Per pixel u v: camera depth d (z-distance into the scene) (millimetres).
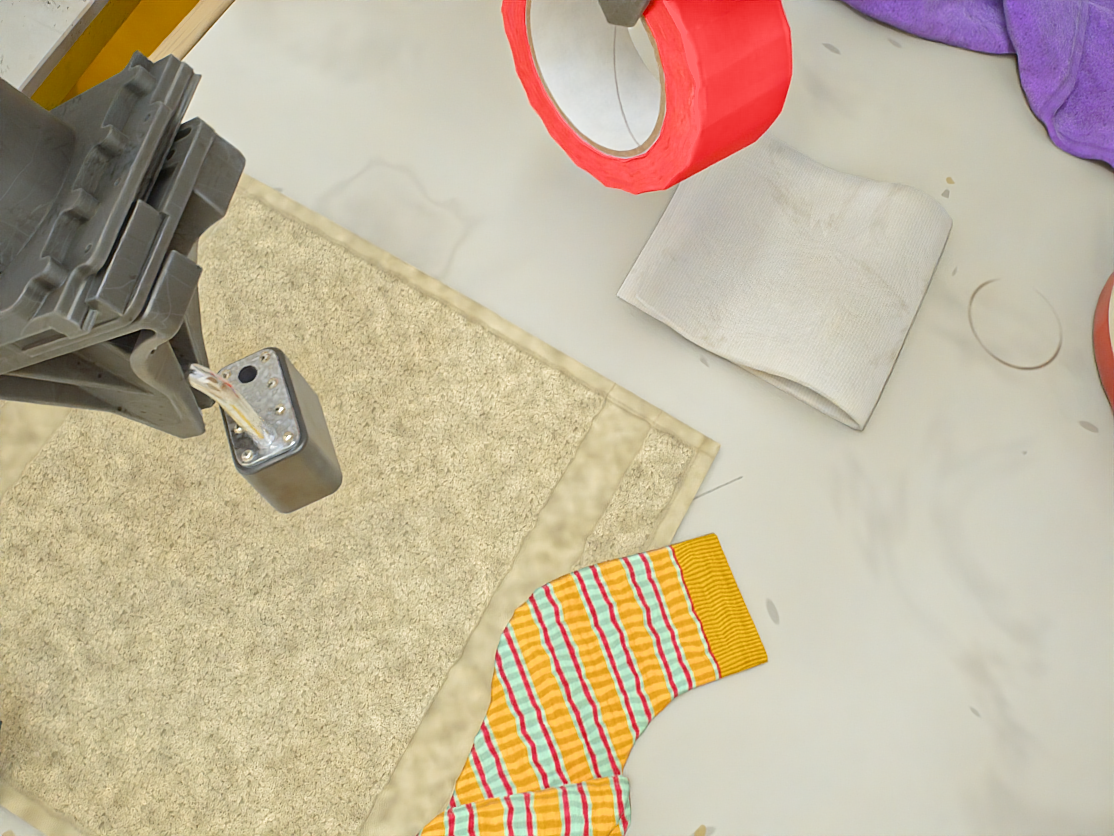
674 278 737
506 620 643
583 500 677
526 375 699
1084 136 846
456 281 718
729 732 648
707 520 691
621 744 629
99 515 623
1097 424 765
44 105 766
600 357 717
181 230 361
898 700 672
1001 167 829
